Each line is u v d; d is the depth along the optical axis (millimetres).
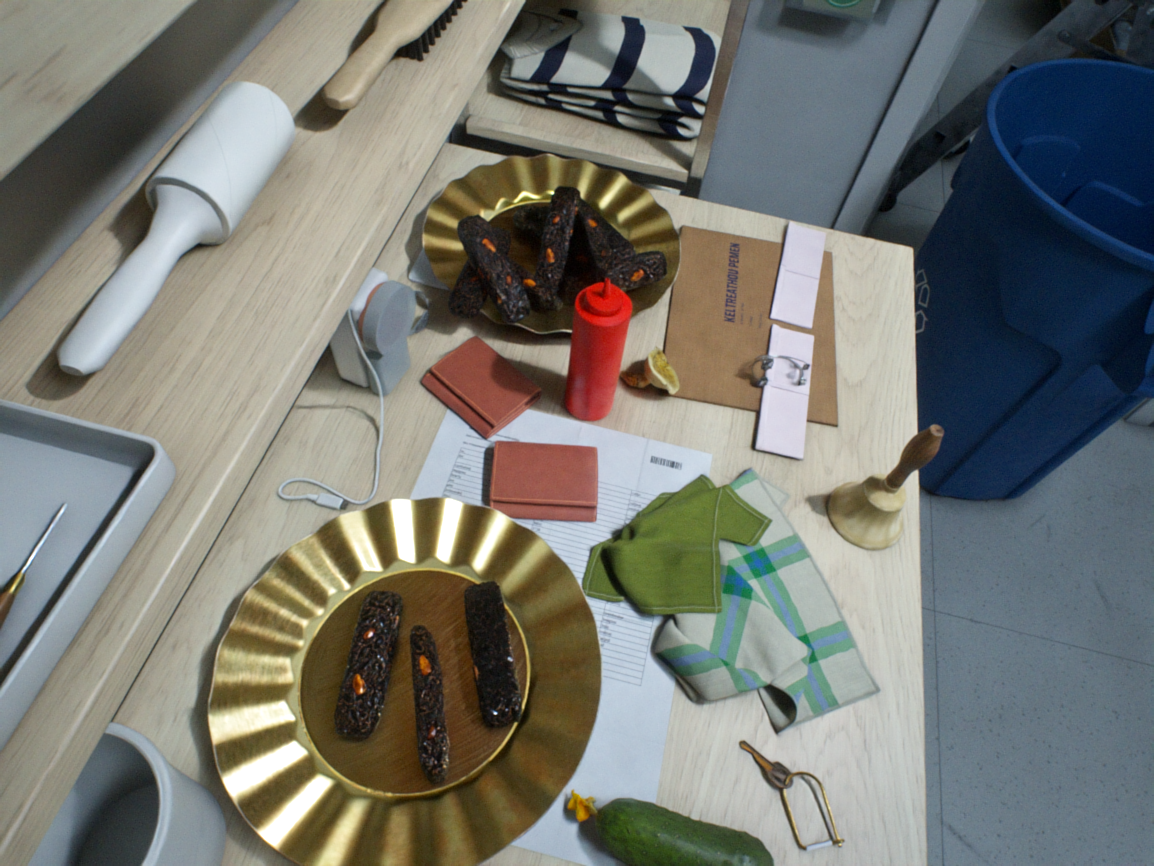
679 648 663
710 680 651
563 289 924
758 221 1040
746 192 1701
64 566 344
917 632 723
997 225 1302
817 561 756
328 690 641
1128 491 1864
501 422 795
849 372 901
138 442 364
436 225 937
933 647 1590
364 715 612
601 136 1083
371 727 611
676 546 725
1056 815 1424
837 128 1530
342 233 486
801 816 623
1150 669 1606
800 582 740
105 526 357
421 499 725
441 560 708
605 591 715
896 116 1468
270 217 488
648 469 798
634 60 1065
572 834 600
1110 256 1173
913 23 1340
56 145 433
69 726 311
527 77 1069
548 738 621
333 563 692
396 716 635
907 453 684
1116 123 1540
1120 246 1145
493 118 1083
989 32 3111
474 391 813
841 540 772
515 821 580
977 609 1648
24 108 108
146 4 125
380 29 563
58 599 336
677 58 1072
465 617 688
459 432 802
